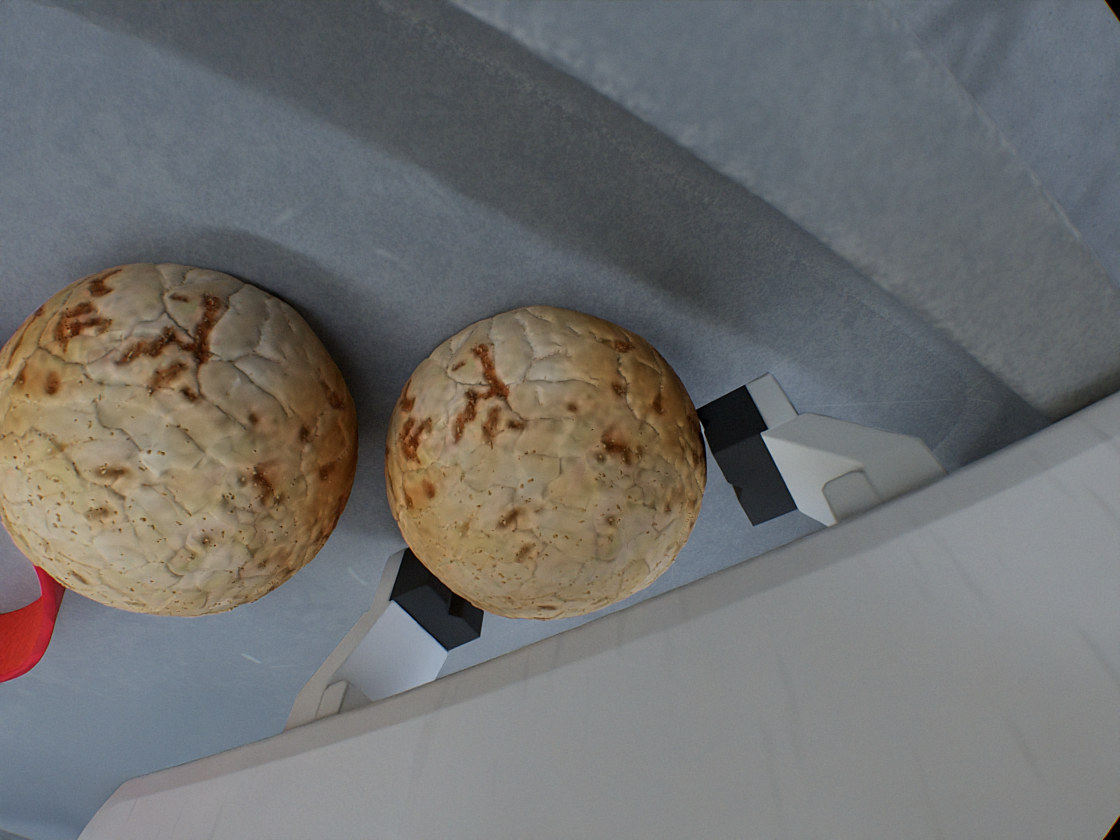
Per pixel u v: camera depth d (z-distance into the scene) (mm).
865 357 124
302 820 69
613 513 87
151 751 186
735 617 59
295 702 103
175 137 79
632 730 55
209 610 92
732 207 99
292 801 72
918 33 794
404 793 64
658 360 98
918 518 55
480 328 95
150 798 90
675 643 60
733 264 106
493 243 97
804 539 62
